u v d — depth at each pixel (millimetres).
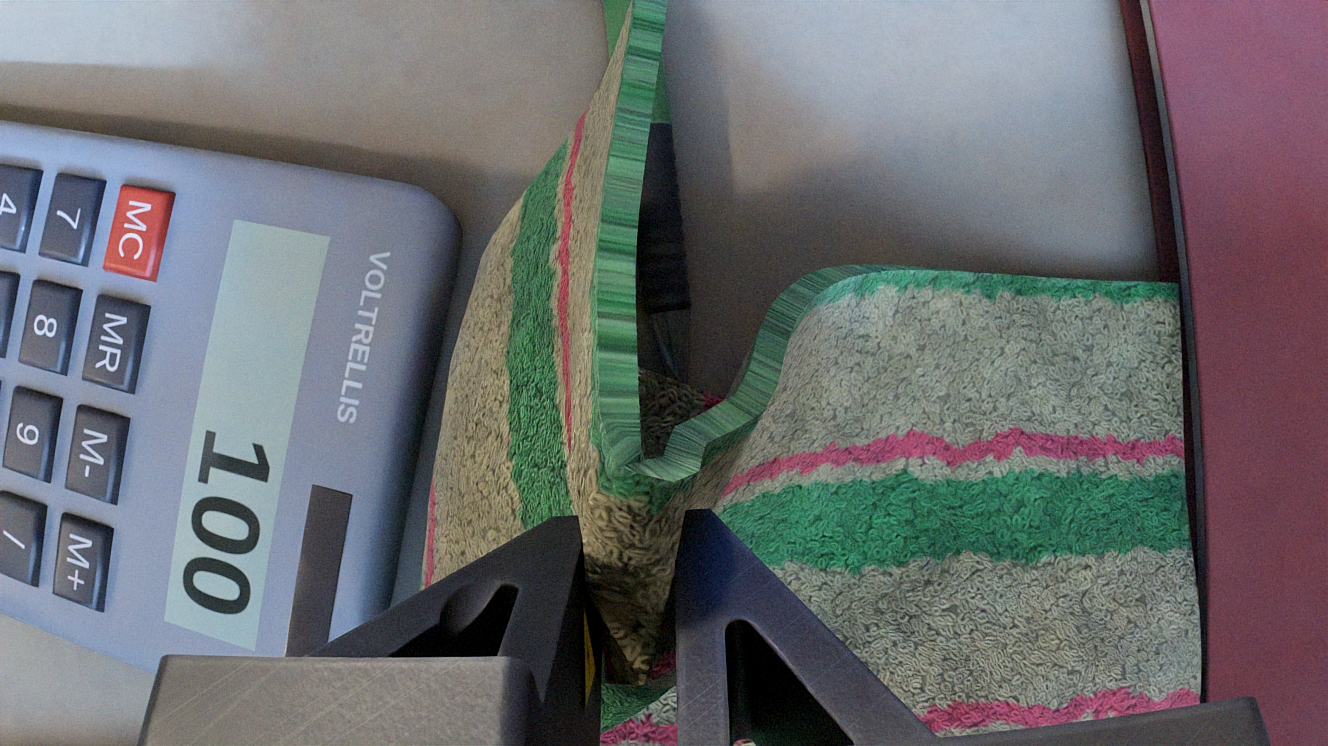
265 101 217
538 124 215
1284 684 194
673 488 112
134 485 200
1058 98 211
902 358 193
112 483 198
